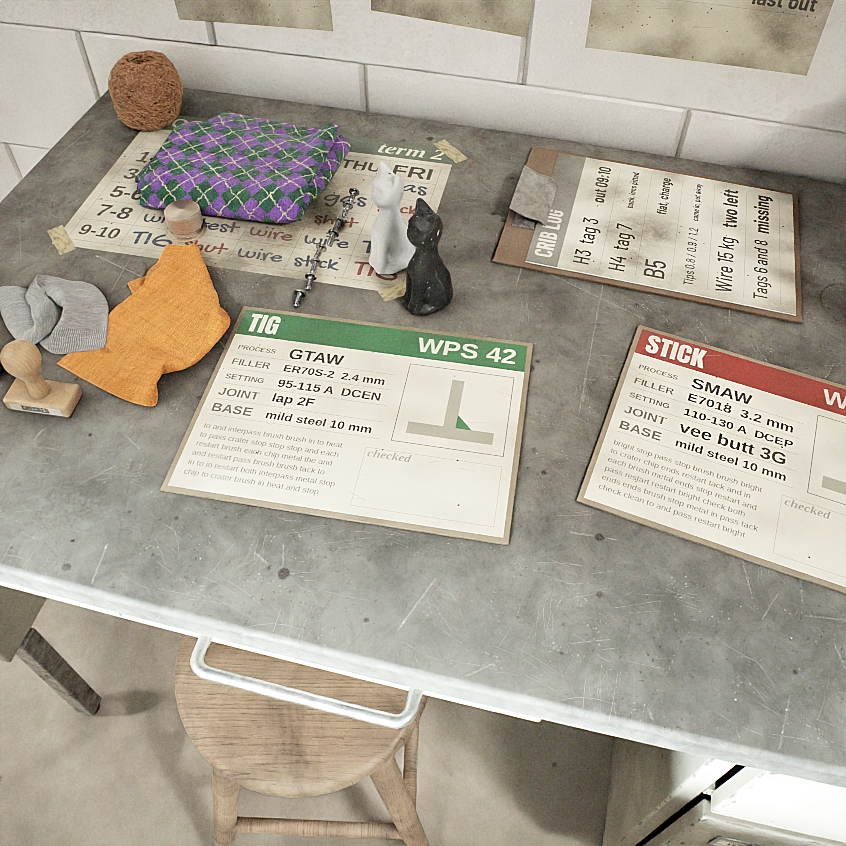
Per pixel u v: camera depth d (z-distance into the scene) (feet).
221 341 2.474
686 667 1.836
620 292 2.634
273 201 2.751
